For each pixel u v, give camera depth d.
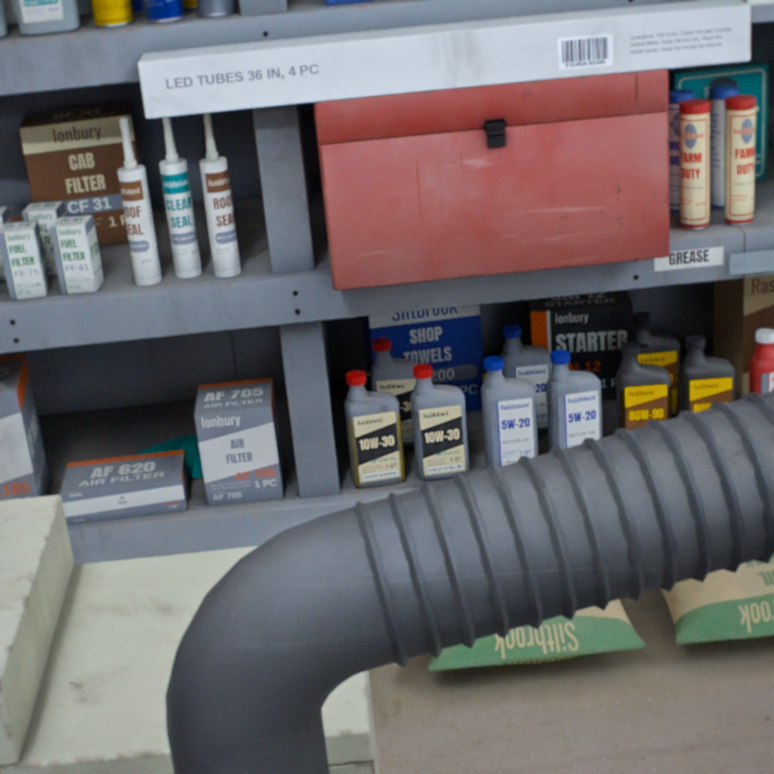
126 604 1.382
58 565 1.386
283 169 2.463
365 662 0.855
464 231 2.385
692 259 2.536
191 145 3.000
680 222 2.582
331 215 2.359
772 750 2.532
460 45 2.262
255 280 2.507
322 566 0.841
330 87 2.276
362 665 0.857
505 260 2.410
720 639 2.747
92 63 2.332
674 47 2.285
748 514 0.848
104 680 1.262
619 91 2.307
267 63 2.254
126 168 2.468
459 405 2.679
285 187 2.476
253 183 3.042
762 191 2.760
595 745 2.592
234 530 2.695
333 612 0.834
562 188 2.366
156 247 2.531
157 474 2.713
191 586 1.404
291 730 0.866
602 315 2.946
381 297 2.528
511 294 2.541
